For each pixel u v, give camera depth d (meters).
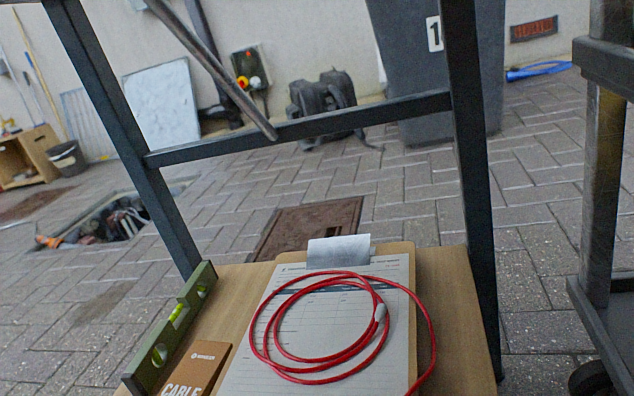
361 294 0.487
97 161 3.337
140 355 0.465
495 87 1.416
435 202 1.200
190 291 0.569
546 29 2.266
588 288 0.499
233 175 1.986
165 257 1.365
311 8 2.527
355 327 0.440
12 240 2.036
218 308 0.575
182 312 0.558
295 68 2.742
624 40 0.361
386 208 1.246
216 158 2.363
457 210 1.119
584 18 2.200
